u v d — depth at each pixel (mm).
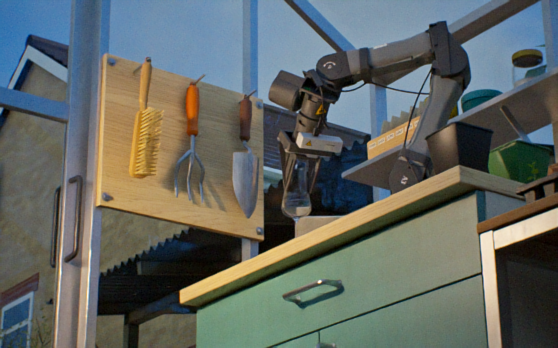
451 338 2041
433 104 2510
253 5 3161
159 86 2886
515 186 2118
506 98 2662
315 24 3298
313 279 2383
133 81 2847
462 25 3113
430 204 2139
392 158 2964
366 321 2227
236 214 2906
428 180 2106
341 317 2288
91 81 2842
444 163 2139
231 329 2581
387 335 2173
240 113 2969
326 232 2311
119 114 2797
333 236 2293
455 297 2053
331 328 2306
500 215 1978
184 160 2836
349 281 2291
